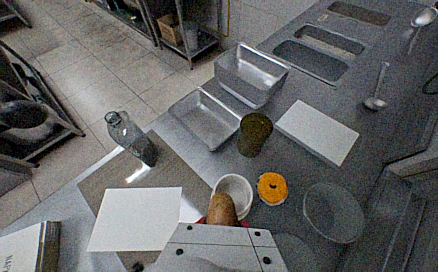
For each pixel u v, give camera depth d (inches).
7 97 44.08
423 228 13.01
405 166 14.77
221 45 84.97
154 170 17.34
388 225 13.59
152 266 2.19
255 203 15.55
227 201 9.56
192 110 21.41
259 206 15.41
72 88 74.83
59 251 14.02
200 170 17.32
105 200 15.88
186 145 18.86
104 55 86.89
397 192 14.87
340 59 25.66
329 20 31.42
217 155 18.13
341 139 17.83
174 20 81.71
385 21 32.57
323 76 28.72
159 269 2.04
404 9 33.21
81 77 78.49
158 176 17.00
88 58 85.92
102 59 85.18
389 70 24.29
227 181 15.25
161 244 13.95
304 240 13.97
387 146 18.15
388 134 18.90
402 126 18.40
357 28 29.78
